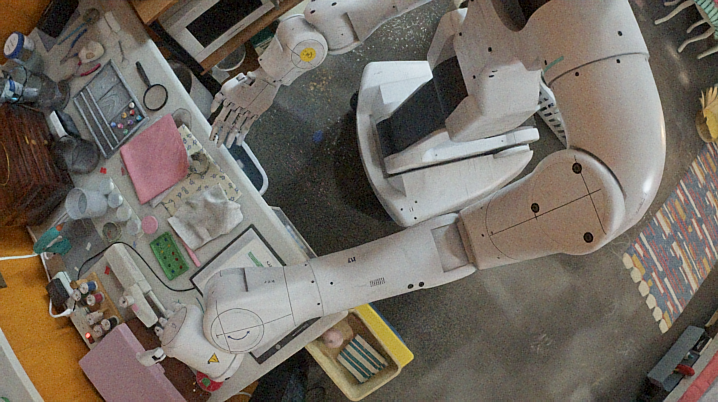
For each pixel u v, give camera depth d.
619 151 0.249
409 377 1.501
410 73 1.162
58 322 0.729
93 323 0.726
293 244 0.788
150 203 0.781
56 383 0.604
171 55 1.477
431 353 1.505
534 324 1.507
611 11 0.235
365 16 0.603
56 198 0.748
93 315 0.732
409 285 0.486
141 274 0.776
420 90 0.842
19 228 0.773
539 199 0.317
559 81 0.282
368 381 1.222
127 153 0.779
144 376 0.649
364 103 1.198
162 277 0.781
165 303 0.779
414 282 0.486
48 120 0.796
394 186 1.187
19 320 0.612
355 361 1.235
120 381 0.649
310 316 0.466
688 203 1.521
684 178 1.525
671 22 1.562
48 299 0.742
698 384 1.142
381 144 1.127
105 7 0.807
